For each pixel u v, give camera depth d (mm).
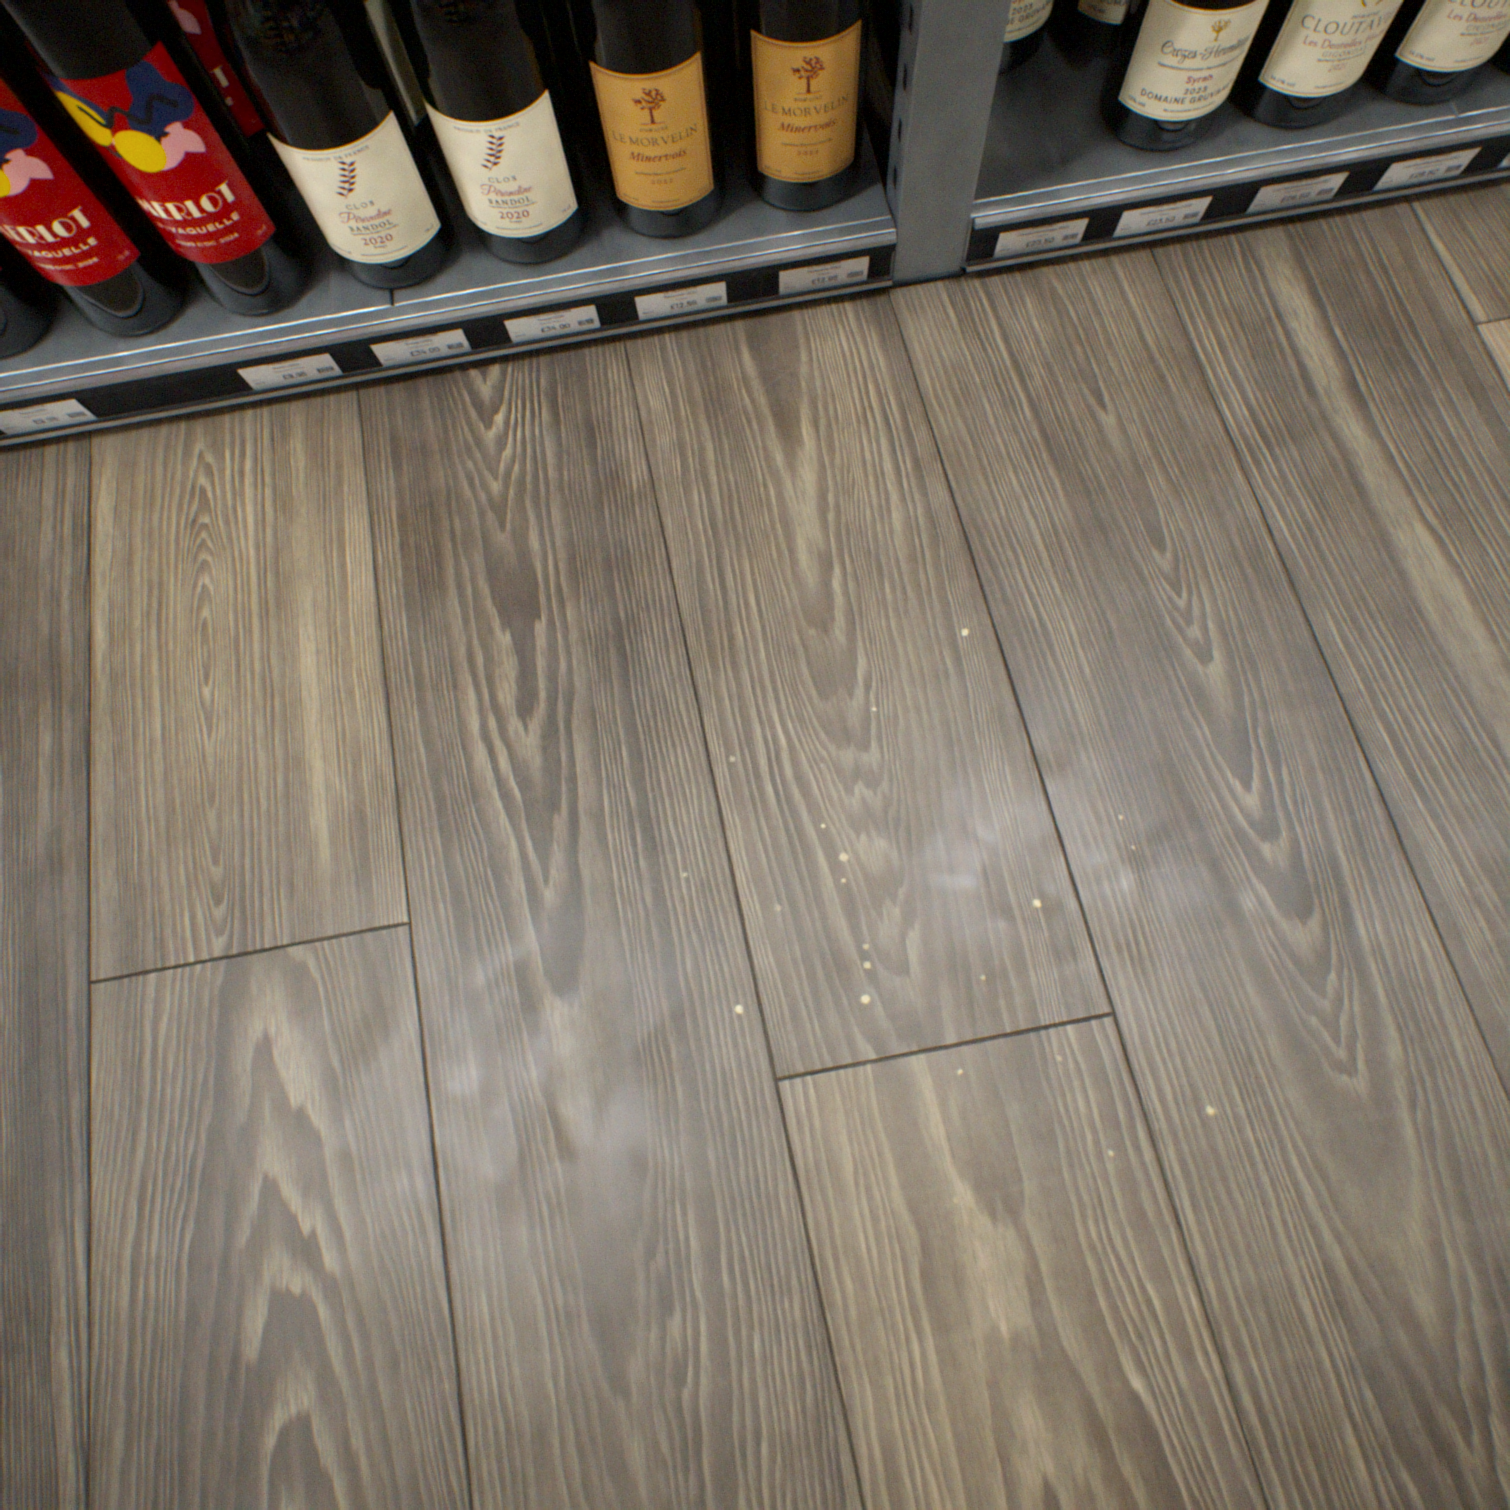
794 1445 489
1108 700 601
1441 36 626
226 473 674
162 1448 498
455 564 646
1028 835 578
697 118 584
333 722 615
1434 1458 478
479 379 690
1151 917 561
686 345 692
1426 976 546
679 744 603
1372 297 684
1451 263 690
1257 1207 514
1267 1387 489
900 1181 524
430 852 588
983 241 676
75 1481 495
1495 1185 513
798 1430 491
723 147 630
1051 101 683
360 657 628
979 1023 547
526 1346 506
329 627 635
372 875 585
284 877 586
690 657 620
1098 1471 481
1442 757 583
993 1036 546
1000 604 623
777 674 614
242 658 631
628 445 669
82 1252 527
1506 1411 483
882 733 600
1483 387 659
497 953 568
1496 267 688
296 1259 523
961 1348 499
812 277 676
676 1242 519
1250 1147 523
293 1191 533
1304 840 571
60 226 567
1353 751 586
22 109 519
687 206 634
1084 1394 491
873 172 669
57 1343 515
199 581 649
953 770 592
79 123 528
